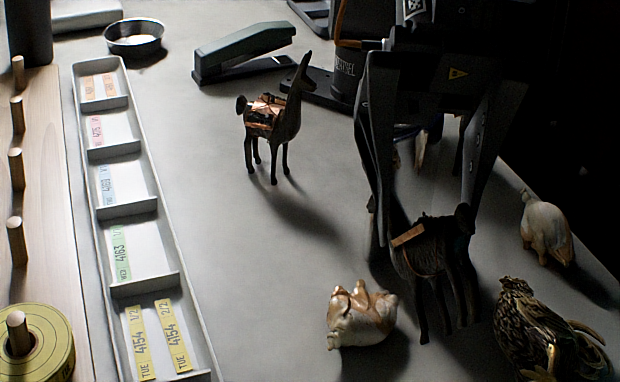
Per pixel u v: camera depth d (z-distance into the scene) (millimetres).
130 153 727
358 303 532
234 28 1038
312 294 578
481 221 679
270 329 542
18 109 705
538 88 2753
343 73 826
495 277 611
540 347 477
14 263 545
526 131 2987
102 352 506
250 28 898
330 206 681
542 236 618
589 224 2440
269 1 1146
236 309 557
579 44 2468
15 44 865
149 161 691
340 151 767
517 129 2994
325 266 608
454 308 575
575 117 2548
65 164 676
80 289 533
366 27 776
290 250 622
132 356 502
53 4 1014
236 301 564
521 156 2802
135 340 512
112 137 752
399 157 570
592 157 2486
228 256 609
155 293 559
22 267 547
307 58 638
